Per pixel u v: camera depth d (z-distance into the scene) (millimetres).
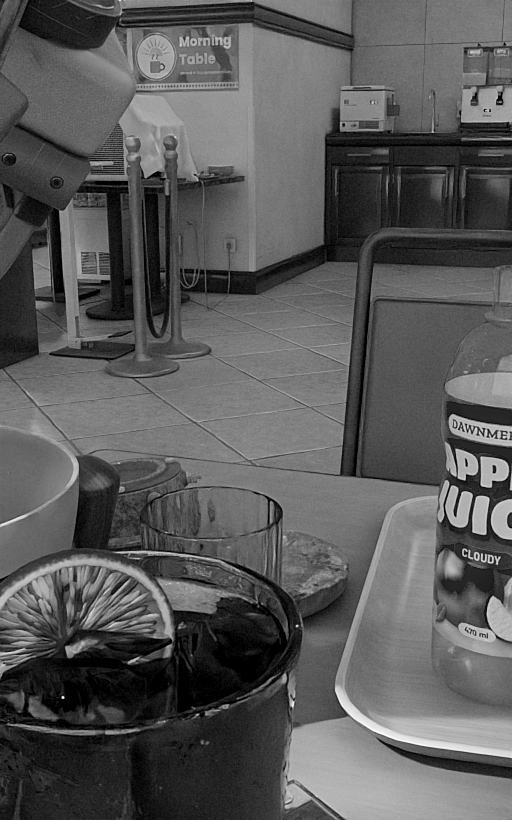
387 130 7282
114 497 538
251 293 6035
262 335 4849
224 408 3589
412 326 1116
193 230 6076
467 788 415
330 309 5528
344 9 7388
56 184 331
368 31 7585
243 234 5972
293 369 4161
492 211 6947
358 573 616
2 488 519
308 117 6780
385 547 618
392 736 422
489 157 6856
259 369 4166
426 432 1115
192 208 6039
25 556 398
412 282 6466
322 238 7373
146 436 3269
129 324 5144
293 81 6406
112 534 622
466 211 7011
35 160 324
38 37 297
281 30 6074
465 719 457
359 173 7200
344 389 3837
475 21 7308
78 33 297
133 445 3177
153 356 4386
